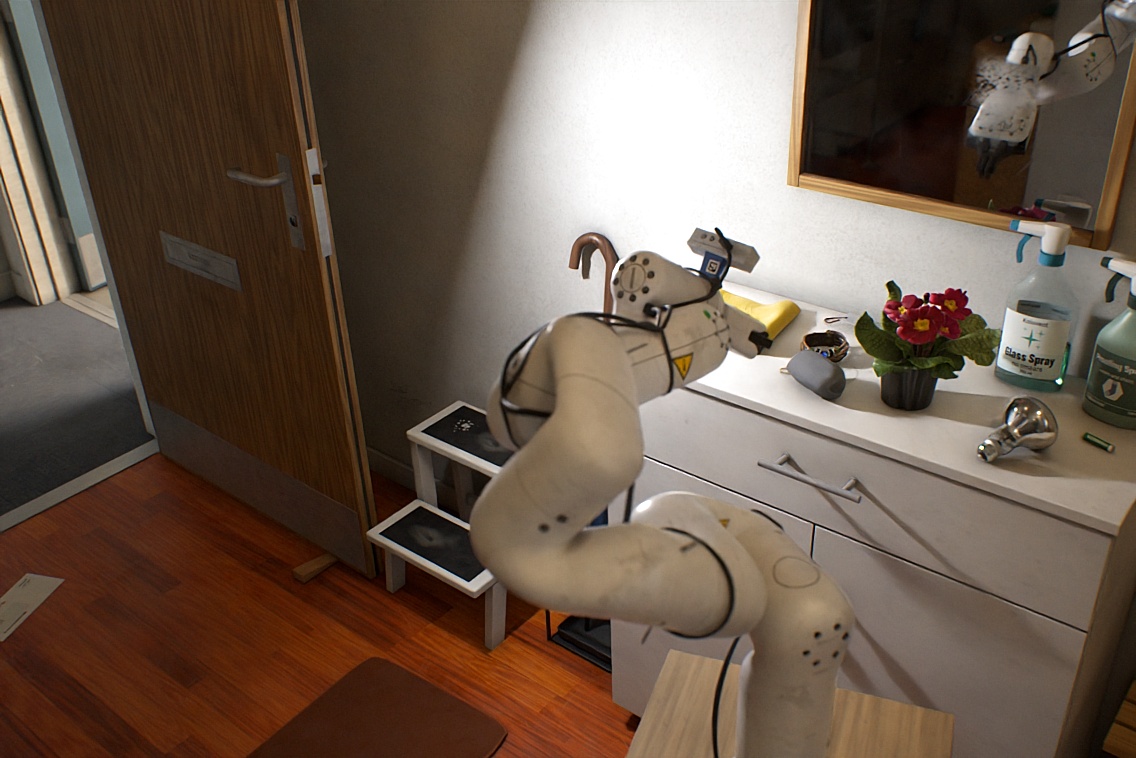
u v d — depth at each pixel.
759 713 1.070
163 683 2.341
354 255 2.677
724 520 1.078
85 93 2.536
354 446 2.427
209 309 2.575
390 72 2.324
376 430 2.940
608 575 0.891
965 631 1.541
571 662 2.349
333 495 2.554
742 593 0.954
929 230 1.691
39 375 3.576
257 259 2.344
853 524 1.590
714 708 1.161
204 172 2.339
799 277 1.878
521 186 2.215
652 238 2.051
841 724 1.266
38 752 2.188
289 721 2.222
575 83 2.017
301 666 2.369
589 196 2.109
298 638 2.446
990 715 1.574
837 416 1.562
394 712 2.233
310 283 2.248
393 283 2.623
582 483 0.850
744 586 0.956
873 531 1.572
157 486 2.991
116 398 3.424
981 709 1.580
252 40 2.038
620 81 1.950
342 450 2.442
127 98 2.422
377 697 2.270
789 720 1.058
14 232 3.906
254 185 2.131
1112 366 1.481
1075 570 1.391
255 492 2.814
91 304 4.035
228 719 2.245
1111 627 1.608
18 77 3.748
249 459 2.759
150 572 2.669
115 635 2.478
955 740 1.636
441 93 2.252
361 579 2.616
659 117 1.928
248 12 2.011
